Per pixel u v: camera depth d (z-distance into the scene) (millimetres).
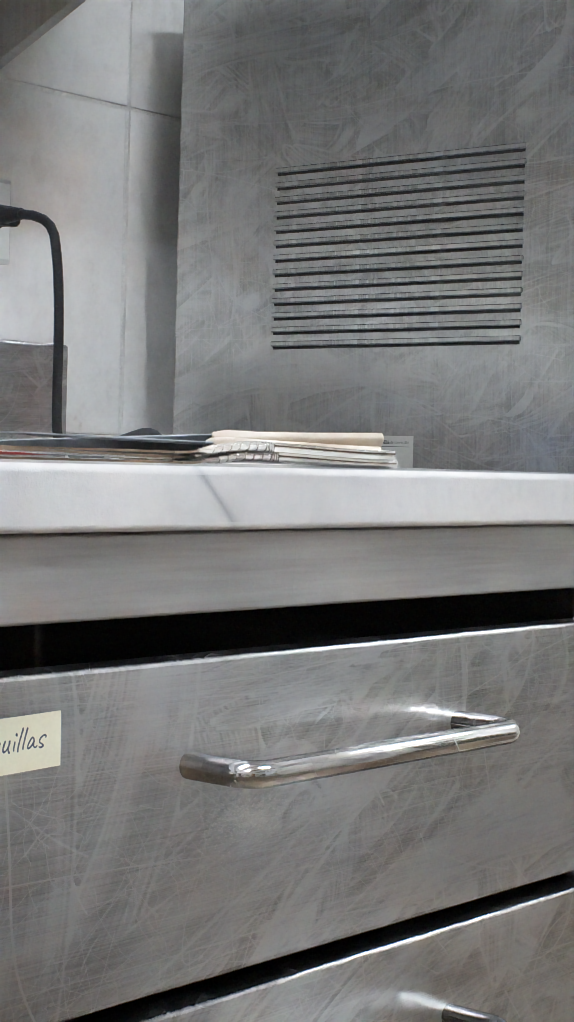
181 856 859
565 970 1129
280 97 1614
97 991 820
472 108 1484
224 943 885
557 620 1128
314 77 1590
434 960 1021
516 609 1257
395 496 966
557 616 1236
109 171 1698
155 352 1753
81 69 1665
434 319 1509
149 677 837
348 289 1567
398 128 1532
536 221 1446
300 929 929
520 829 1084
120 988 831
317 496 916
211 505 856
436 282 1507
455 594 1034
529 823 1091
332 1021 952
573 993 1138
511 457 1462
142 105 1727
